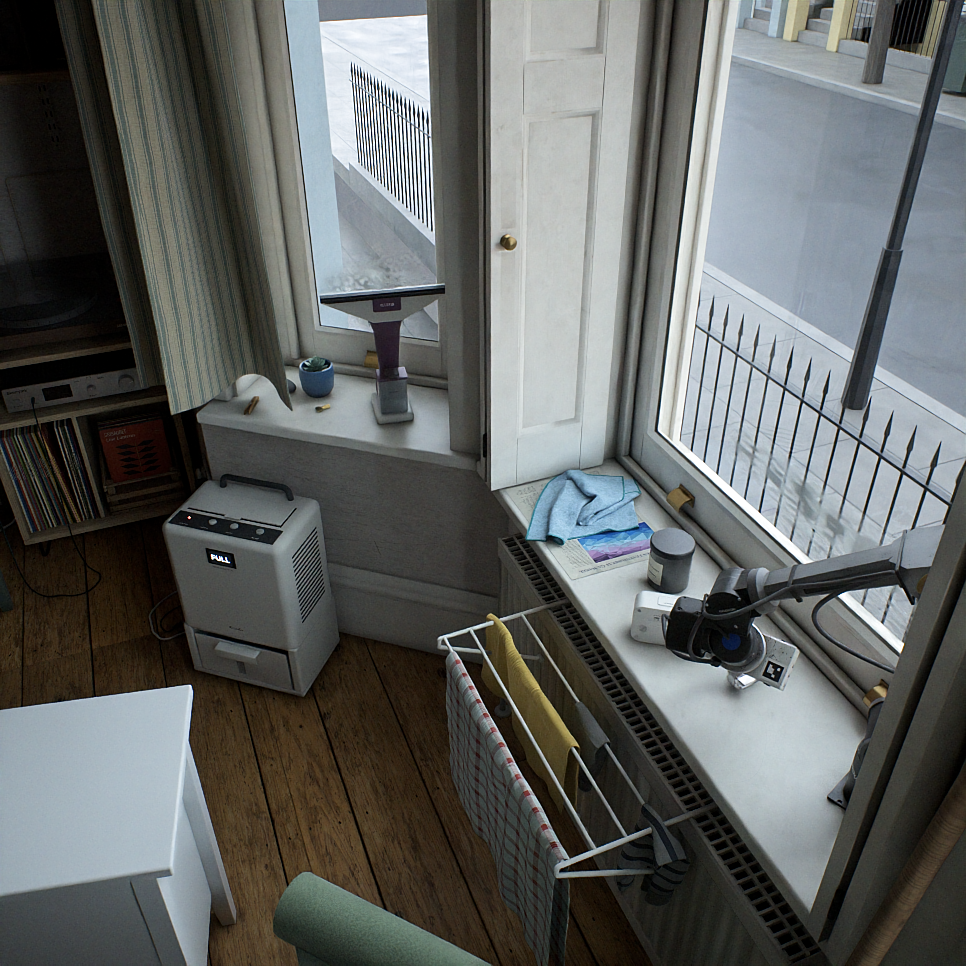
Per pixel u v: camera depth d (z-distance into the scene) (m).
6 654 2.396
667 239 1.597
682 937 1.436
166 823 1.260
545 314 1.654
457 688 1.564
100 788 1.308
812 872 1.139
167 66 1.708
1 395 2.538
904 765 0.851
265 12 1.838
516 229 1.534
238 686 2.325
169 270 1.824
